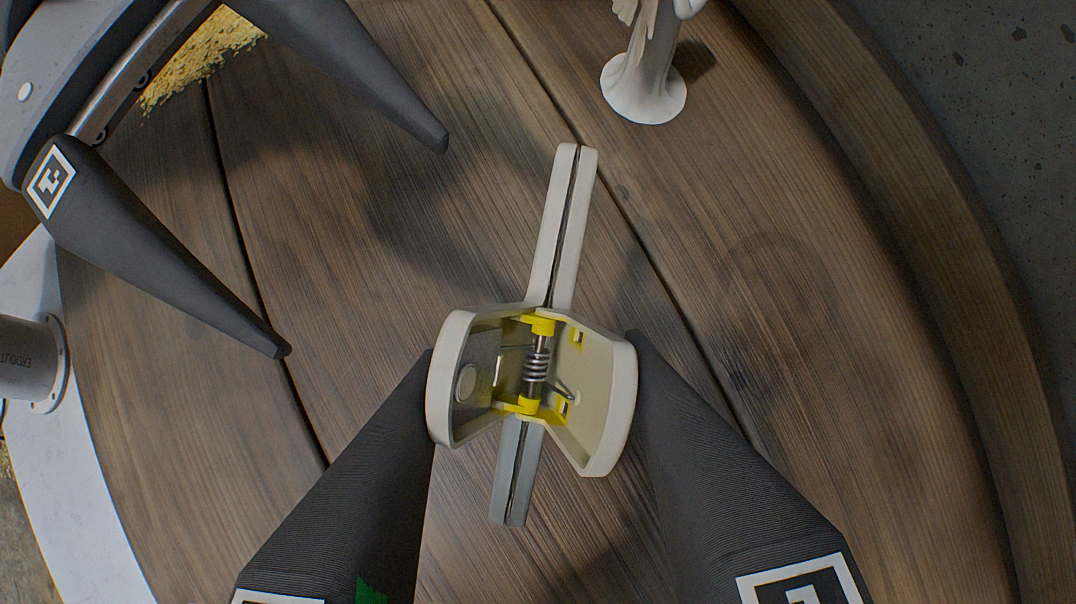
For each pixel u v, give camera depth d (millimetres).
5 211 656
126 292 297
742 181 327
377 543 68
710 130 333
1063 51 147
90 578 372
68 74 82
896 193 302
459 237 313
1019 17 162
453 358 95
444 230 314
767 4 322
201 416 285
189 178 315
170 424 282
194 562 265
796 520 59
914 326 313
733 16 355
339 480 76
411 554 79
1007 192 228
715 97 339
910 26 239
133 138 321
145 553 262
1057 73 157
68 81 83
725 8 357
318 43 104
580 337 304
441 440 99
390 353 299
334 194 316
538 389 166
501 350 119
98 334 290
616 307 308
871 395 303
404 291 306
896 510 288
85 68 86
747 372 303
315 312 301
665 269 314
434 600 272
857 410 301
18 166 80
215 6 120
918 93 263
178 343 293
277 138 323
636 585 278
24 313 426
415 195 317
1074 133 163
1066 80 153
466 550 279
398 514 77
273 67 334
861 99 291
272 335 105
